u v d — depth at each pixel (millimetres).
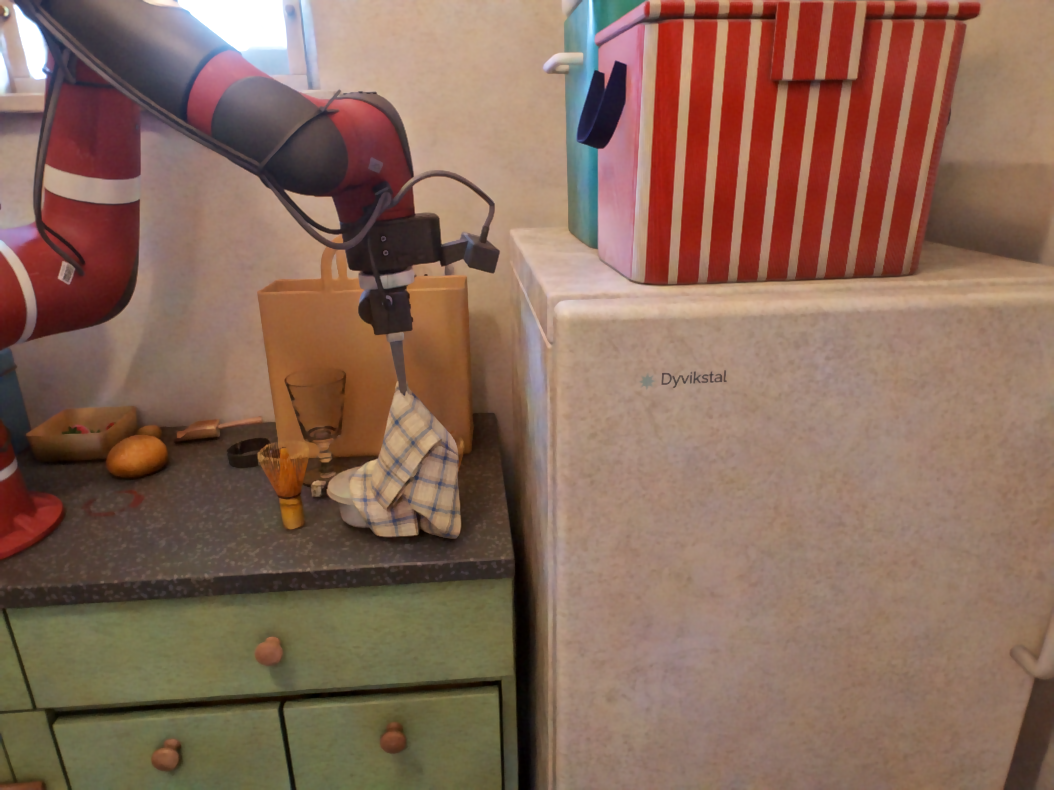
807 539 703
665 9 596
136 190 912
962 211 972
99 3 589
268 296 1047
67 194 862
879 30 621
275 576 839
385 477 844
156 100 613
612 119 675
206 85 595
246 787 958
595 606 710
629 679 744
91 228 882
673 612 720
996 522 715
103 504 1001
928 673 775
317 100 631
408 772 972
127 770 932
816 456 672
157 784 944
